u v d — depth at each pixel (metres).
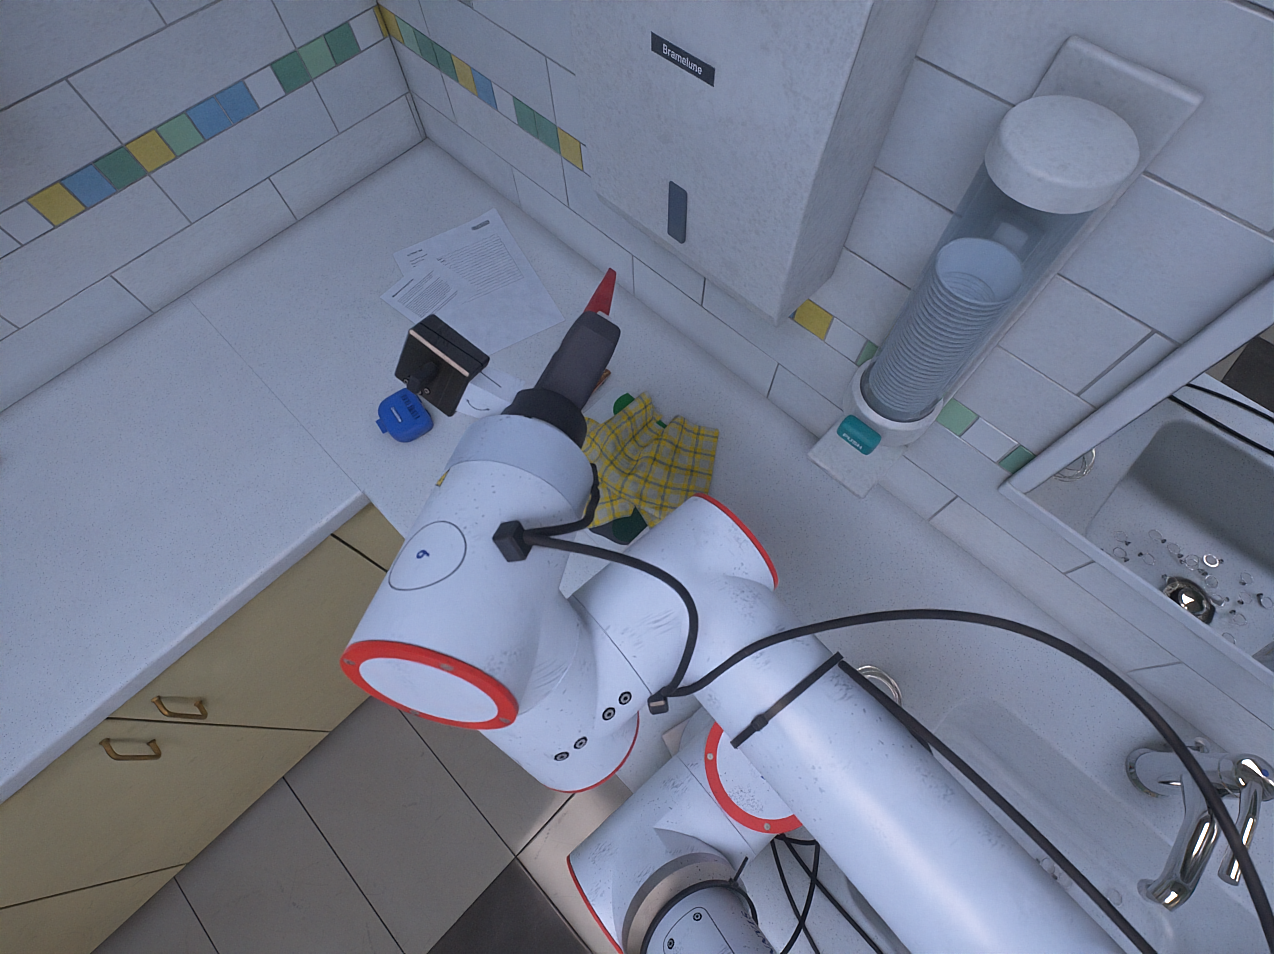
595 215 0.997
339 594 1.137
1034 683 0.812
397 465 0.968
